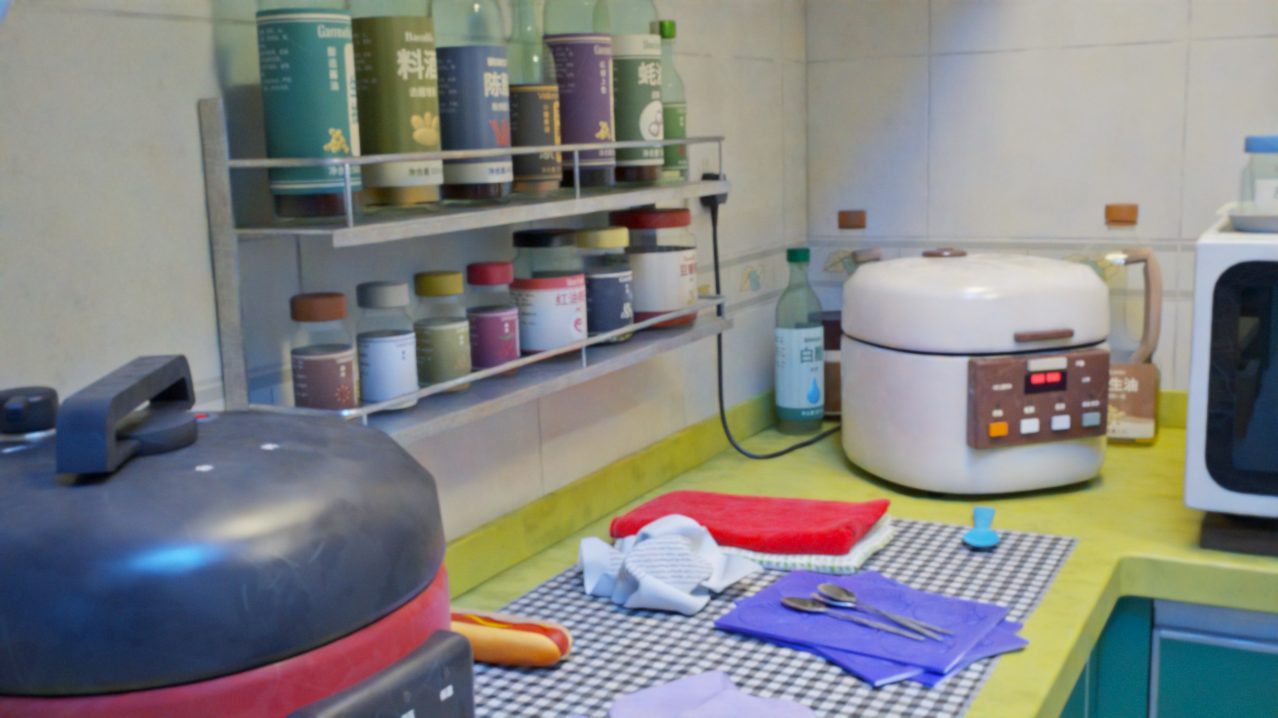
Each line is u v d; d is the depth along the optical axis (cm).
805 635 107.0
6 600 53.6
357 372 109.9
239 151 96.9
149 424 65.8
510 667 105.2
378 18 98.7
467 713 65.6
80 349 85.8
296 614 57.1
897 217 191.1
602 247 129.1
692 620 113.9
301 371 95.2
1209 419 122.9
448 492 122.2
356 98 101.0
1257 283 119.0
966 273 144.2
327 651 58.8
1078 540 131.7
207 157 93.5
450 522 122.8
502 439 129.5
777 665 103.9
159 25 89.8
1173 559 126.2
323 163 89.1
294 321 103.0
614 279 129.6
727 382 175.8
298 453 64.5
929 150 187.2
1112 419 166.7
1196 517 138.1
